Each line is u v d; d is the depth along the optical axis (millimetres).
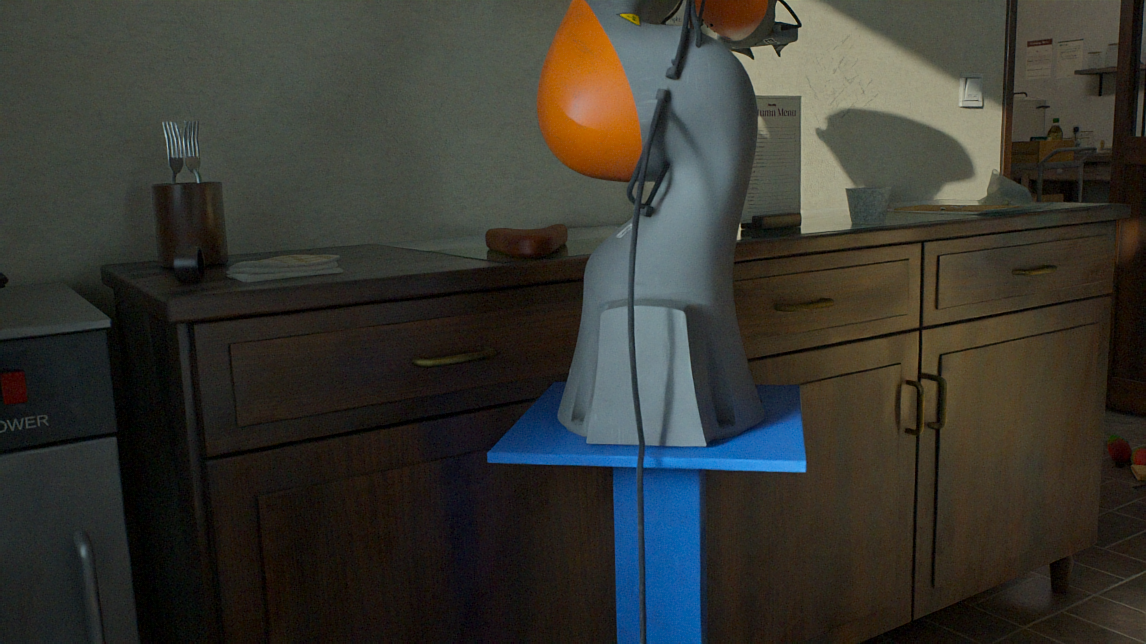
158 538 1415
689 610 1167
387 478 1263
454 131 1783
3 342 1042
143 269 1392
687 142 1059
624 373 1043
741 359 1128
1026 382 2001
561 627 1443
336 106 1661
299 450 1201
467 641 1359
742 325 1563
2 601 1073
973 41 2531
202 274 1230
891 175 2427
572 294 1386
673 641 1178
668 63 1041
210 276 1280
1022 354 1982
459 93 1779
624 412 1050
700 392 1063
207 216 1382
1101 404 2175
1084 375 2114
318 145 1653
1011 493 2022
